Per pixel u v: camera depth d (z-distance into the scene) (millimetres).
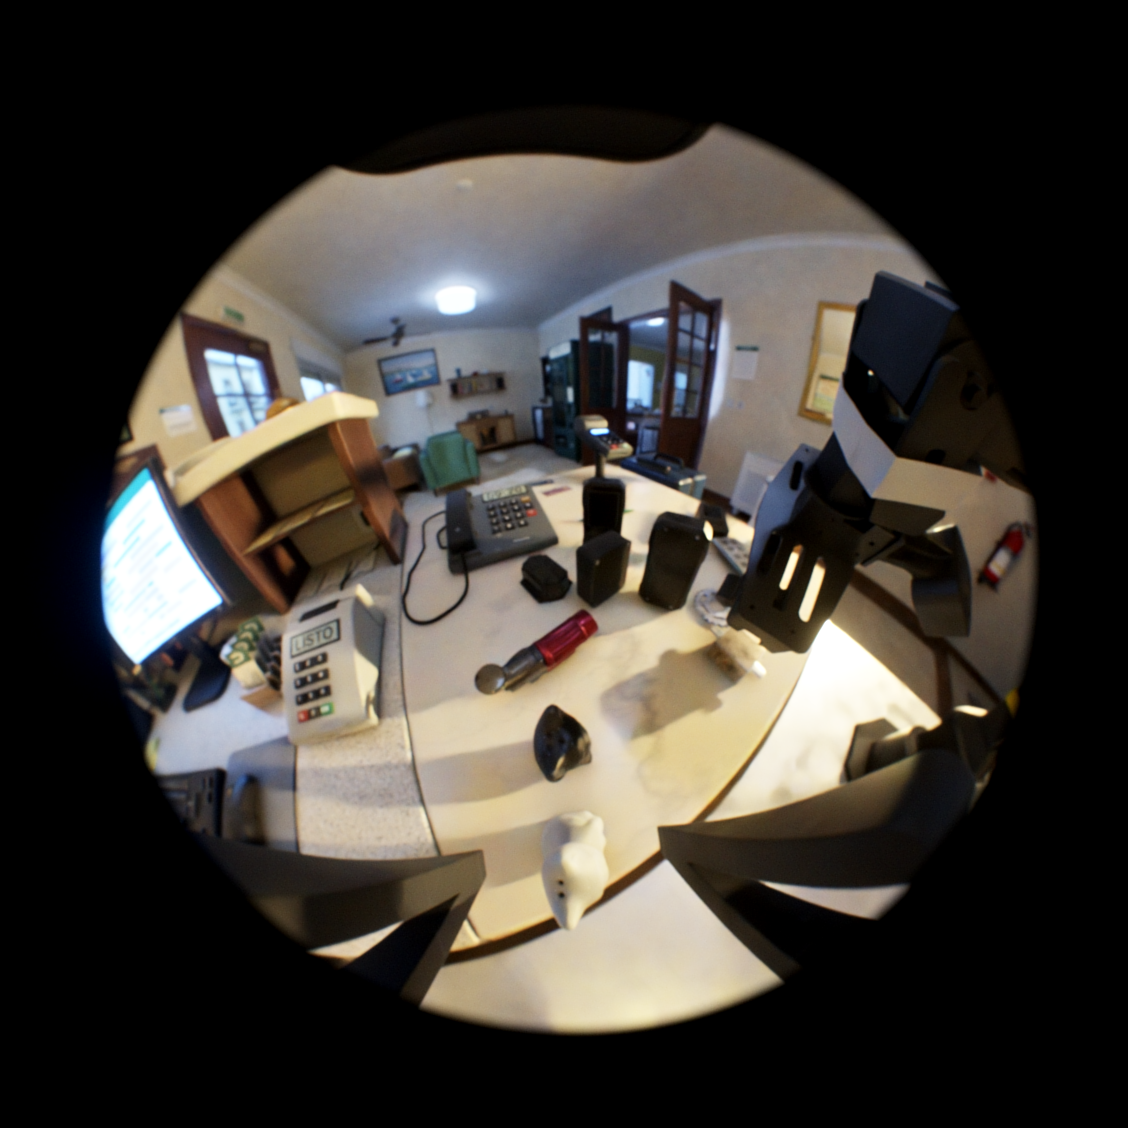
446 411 3951
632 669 234
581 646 260
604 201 582
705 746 164
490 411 4423
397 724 181
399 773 144
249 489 223
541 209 661
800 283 648
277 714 151
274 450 189
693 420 2048
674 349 1448
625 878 140
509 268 1453
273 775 94
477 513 432
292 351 968
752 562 102
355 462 275
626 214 699
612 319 2319
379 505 354
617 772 157
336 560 422
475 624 287
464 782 148
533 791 146
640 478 695
